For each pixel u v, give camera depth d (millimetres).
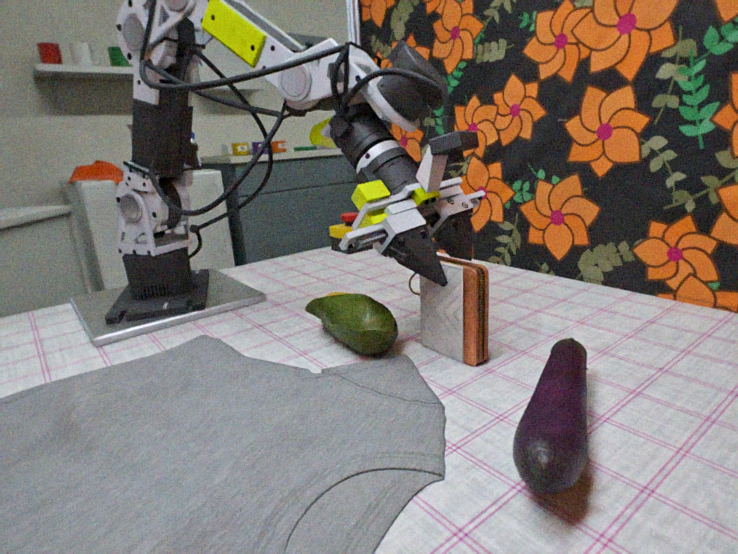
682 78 572
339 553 275
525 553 270
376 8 954
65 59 2154
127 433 385
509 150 785
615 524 286
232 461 336
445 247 516
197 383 476
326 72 493
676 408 398
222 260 2167
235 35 526
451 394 439
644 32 593
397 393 439
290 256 1009
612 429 375
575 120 687
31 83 2092
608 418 390
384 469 341
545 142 731
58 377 519
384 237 471
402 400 427
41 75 2063
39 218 1644
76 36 2164
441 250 962
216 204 534
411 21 889
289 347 560
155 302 683
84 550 285
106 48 2247
